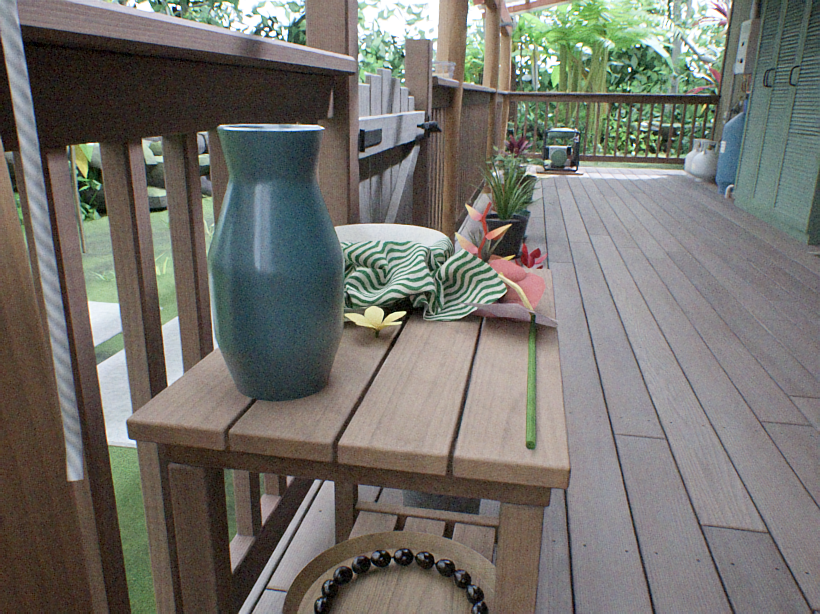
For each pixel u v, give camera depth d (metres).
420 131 2.333
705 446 1.763
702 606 1.205
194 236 0.830
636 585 1.254
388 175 2.023
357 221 1.512
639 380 2.170
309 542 1.360
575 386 2.117
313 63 1.079
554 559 1.322
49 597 0.464
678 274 3.498
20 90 0.347
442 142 3.111
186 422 0.541
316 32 1.340
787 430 1.855
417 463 0.506
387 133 1.805
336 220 1.452
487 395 0.599
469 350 0.705
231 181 0.543
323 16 1.328
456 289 0.829
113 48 0.598
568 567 1.300
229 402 0.578
